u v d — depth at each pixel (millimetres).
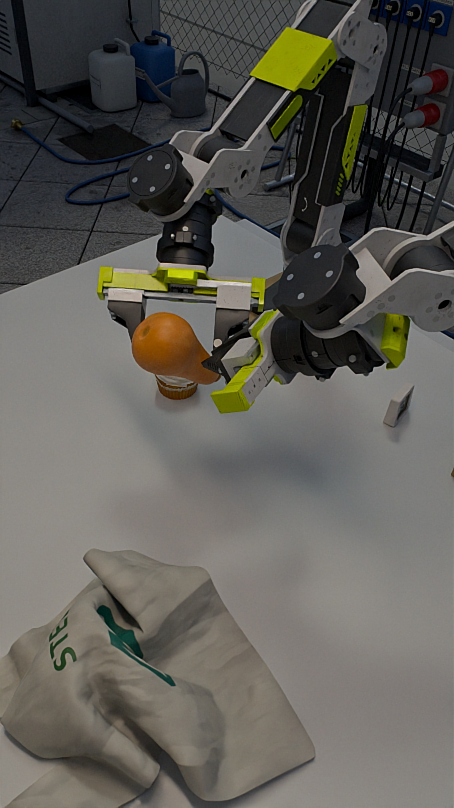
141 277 764
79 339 1058
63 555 771
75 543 783
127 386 983
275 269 1228
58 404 950
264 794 599
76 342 1053
